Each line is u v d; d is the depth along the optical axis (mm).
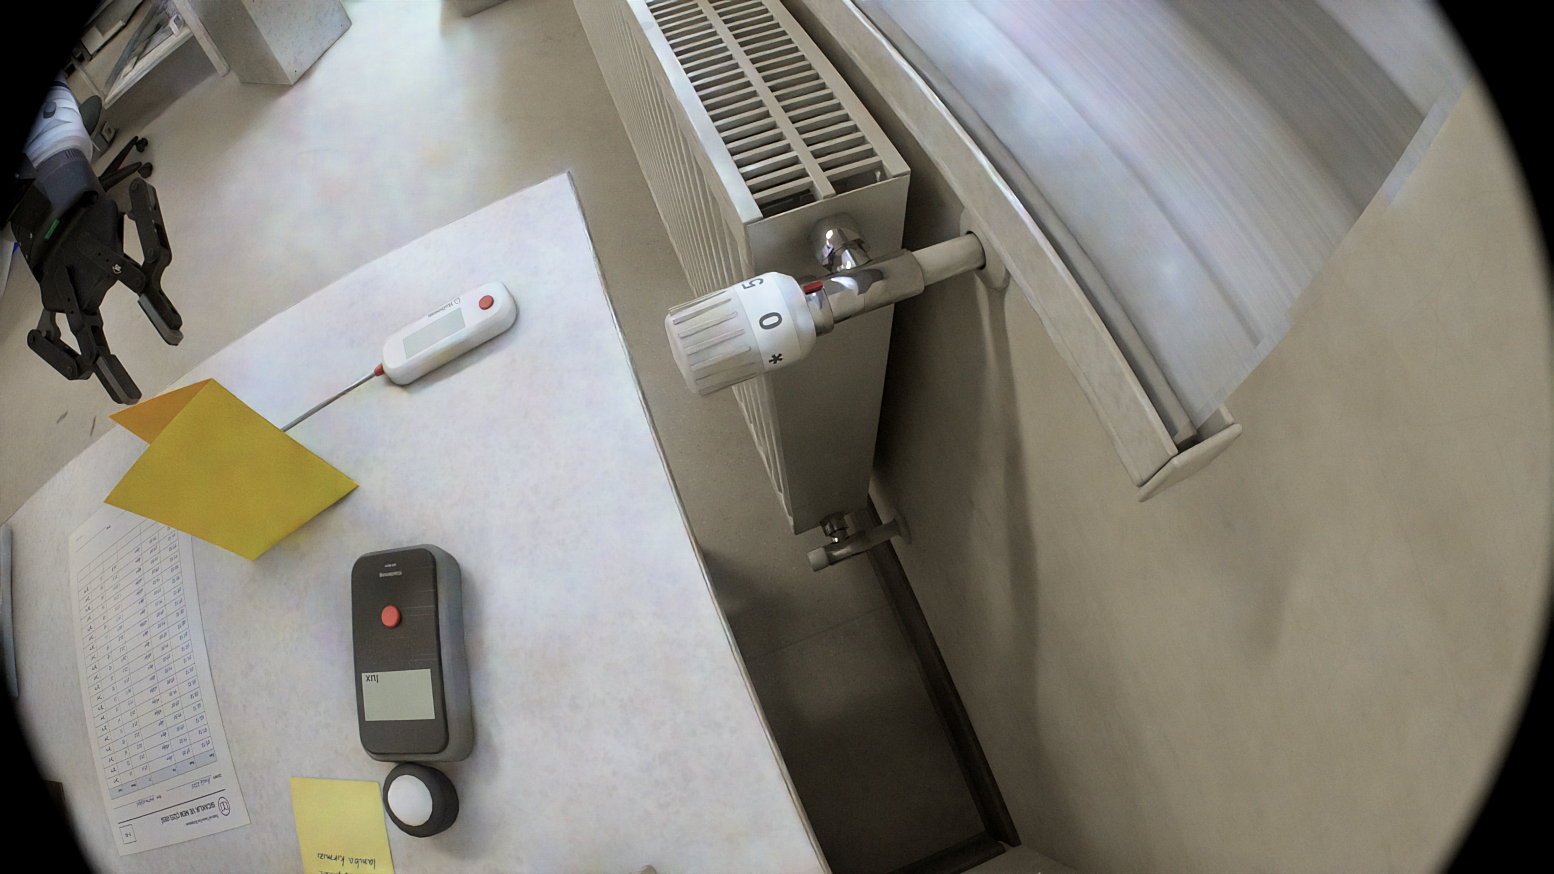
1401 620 165
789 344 375
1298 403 200
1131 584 372
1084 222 221
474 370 431
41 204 223
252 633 374
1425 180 113
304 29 1750
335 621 375
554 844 324
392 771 317
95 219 267
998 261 385
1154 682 372
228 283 1498
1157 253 253
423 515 397
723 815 327
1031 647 582
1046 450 430
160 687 360
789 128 408
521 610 373
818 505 862
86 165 260
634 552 381
